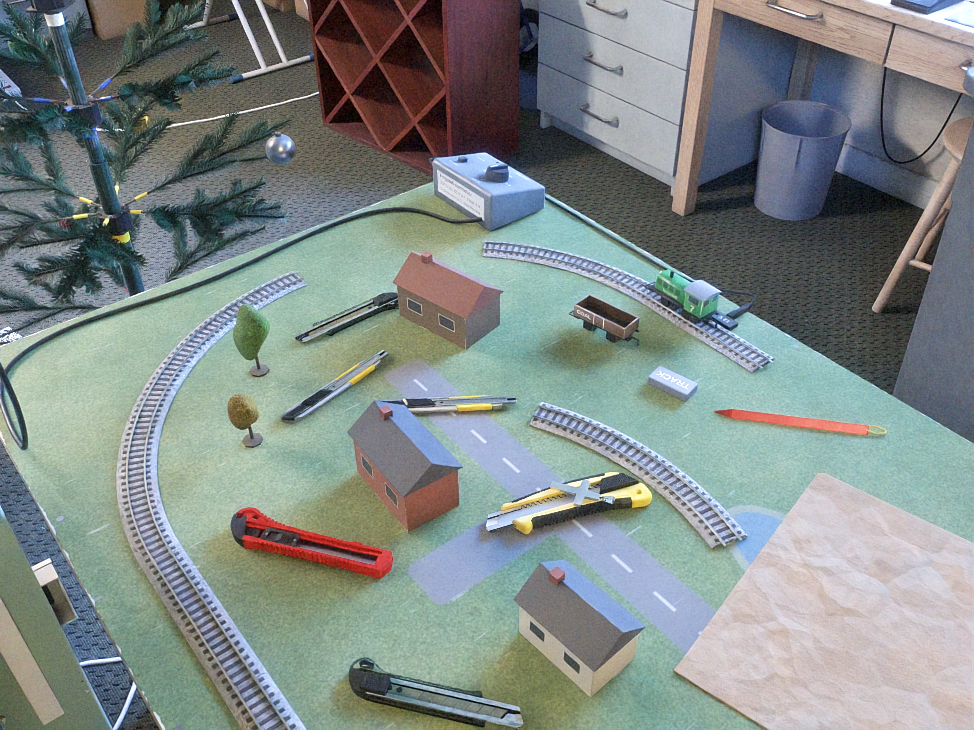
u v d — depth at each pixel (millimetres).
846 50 2106
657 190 2855
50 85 3526
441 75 2687
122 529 909
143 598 846
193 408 1042
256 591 850
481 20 2662
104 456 986
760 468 960
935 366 1521
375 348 1121
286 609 835
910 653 791
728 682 772
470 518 914
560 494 928
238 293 1212
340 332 1146
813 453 976
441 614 828
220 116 3282
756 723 745
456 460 896
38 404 1051
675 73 2595
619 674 780
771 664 785
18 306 1814
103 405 1048
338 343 1129
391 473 880
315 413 1033
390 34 2898
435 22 2714
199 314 1178
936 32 1883
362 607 835
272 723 746
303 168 2993
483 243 1297
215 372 1090
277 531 888
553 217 1349
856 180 2887
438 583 854
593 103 2911
